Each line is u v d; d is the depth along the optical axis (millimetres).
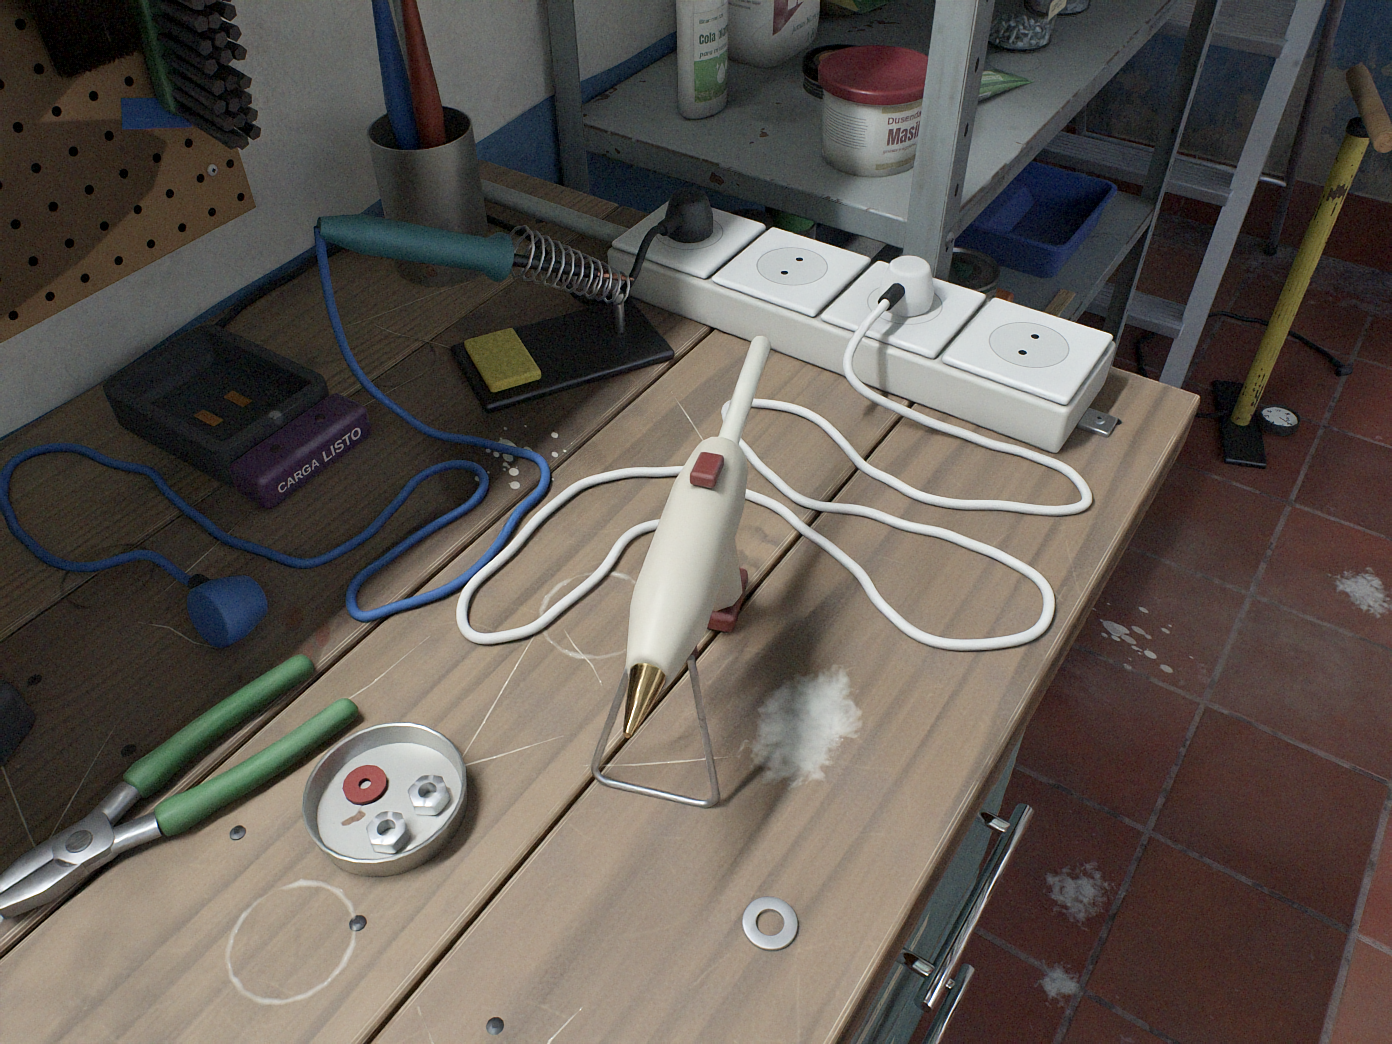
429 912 500
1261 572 1803
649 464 714
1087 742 1577
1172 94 1604
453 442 732
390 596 636
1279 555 1828
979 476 699
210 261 832
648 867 513
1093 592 639
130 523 684
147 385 749
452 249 701
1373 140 1572
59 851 510
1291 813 1490
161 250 768
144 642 615
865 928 490
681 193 817
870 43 1193
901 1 1278
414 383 779
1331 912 1391
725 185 1013
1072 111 1105
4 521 687
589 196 966
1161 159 1666
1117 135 2581
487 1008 468
